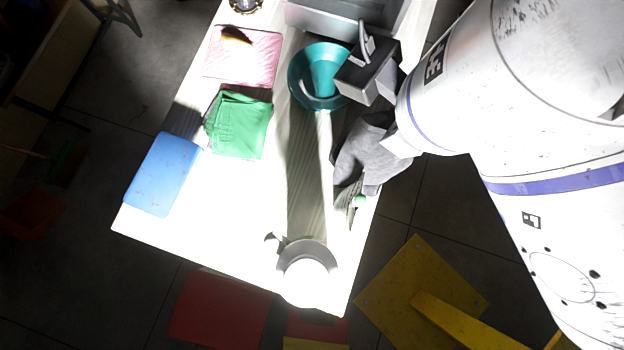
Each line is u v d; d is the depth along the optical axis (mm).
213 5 1659
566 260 132
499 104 121
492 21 110
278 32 691
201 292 1061
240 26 695
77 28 1498
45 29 1143
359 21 228
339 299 556
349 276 566
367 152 434
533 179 128
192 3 1663
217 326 1035
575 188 116
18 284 1329
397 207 1391
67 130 1496
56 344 1272
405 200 1398
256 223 590
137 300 1309
